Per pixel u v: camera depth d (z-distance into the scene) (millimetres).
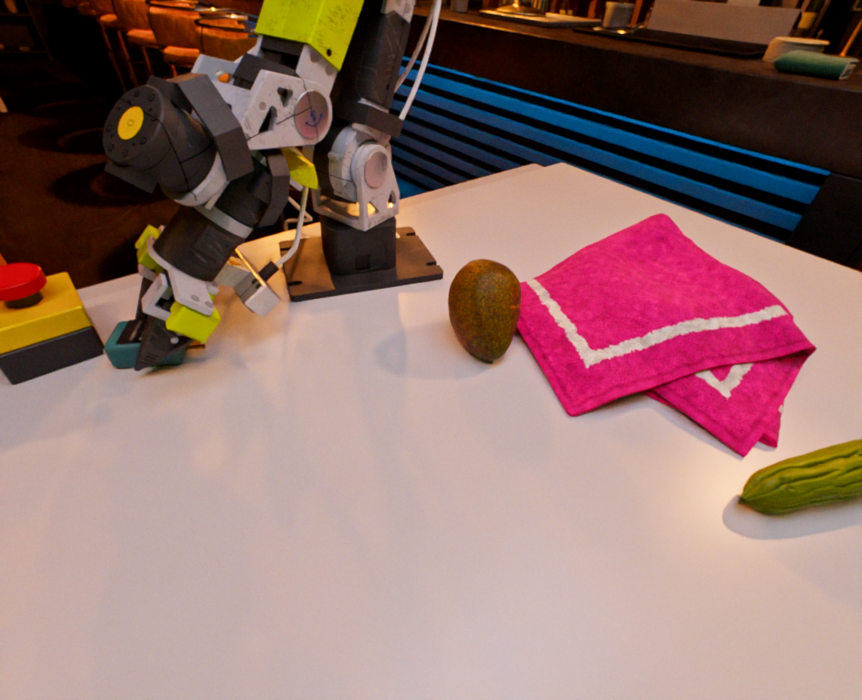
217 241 365
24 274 371
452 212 703
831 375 463
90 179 2862
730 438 379
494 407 399
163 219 2516
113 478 323
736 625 276
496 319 412
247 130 330
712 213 1160
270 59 376
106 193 2723
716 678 255
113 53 3580
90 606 262
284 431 364
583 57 1062
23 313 372
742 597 289
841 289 599
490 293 410
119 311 466
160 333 368
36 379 389
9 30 5296
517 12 1358
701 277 480
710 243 681
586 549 306
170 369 408
